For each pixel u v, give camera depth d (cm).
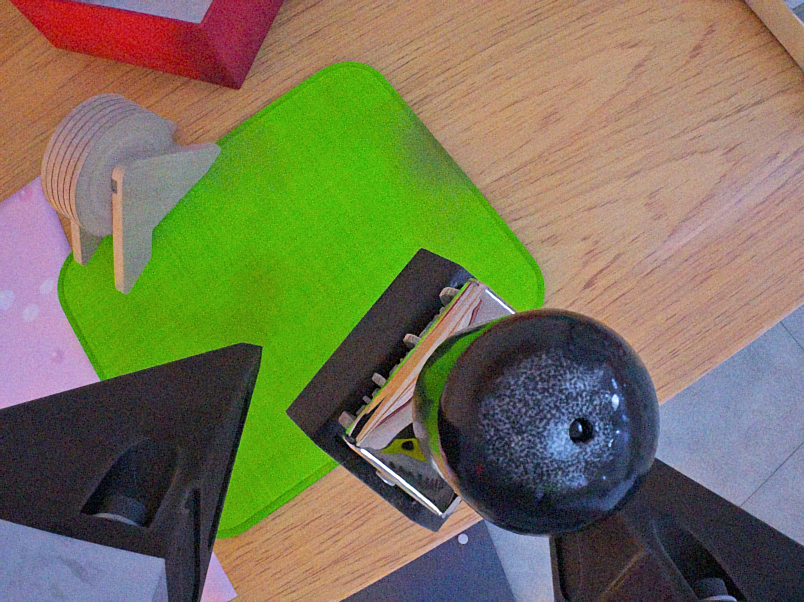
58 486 6.3
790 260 34.5
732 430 117.8
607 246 35.5
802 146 35.8
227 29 34.9
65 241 38.0
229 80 38.0
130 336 36.1
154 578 5.3
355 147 37.4
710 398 119.4
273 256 36.4
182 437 8.0
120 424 7.9
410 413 9.4
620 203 35.9
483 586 114.5
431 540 33.0
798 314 121.2
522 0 39.1
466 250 35.6
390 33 39.2
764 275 34.4
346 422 10.5
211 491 8.1
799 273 34.3
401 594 115.2
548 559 115.8
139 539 5.8
